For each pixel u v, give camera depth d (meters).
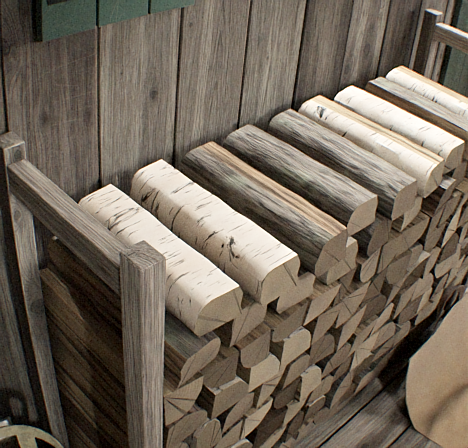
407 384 1.709
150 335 0.835
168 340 0.972
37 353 1.226
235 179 1.220
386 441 1.716
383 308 1.521
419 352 1.694
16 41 0.950
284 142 1.350
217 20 1.251
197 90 1.316
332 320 1.303
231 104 1.416
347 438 1.720
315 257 1.094
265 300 1.047
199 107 1.347
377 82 1.661
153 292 0.792
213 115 1.392
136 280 0.772
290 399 1.374
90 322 1.077
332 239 1.104
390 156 1.377
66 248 1.120
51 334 1.245
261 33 1.367
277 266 1.030
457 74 2.497
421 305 1.758
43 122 1.073
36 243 1.200
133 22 1.104
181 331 0.990
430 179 1.339
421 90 1.679
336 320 1.326
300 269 1.132
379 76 1.829
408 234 1.391
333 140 1.377
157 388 0.916
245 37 1.336
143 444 0.979
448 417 1.789
